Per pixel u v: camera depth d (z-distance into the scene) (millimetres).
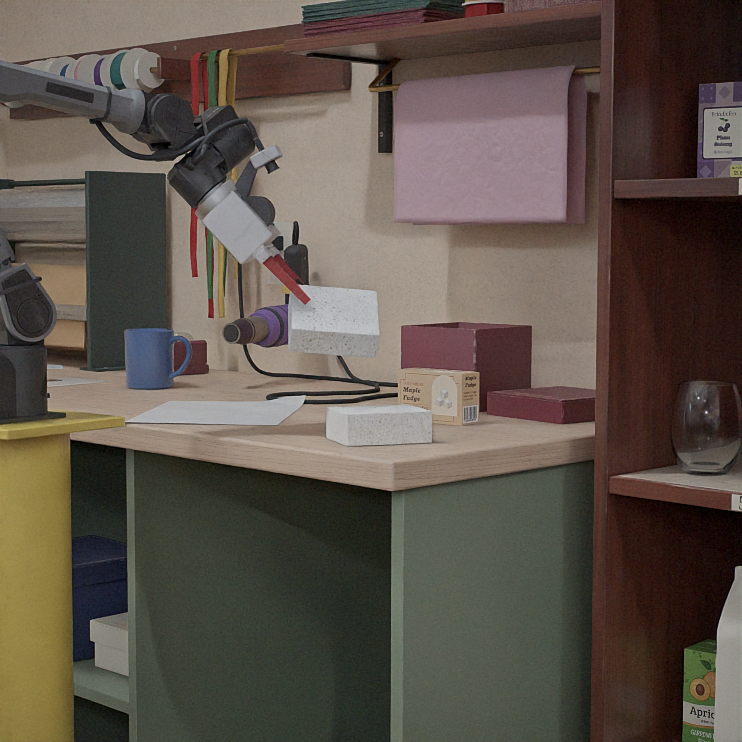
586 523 2081
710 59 2064
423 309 2646
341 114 2757
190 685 2330
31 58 3418
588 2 2115
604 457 1964
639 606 2029
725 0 2079
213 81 2841
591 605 2100
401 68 2650
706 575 2133
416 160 2470
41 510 1870
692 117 2043
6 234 3440
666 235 2020
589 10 2113
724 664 1931
